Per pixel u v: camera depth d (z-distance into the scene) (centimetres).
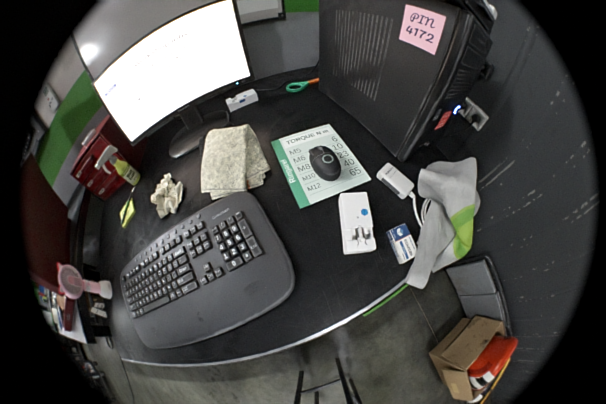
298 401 34.5
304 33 50.4
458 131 55.9
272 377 60.6
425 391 40.8
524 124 20.5
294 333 21.8
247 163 33.5
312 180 34.3
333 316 23.1
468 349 35.3
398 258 26.3
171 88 28.6
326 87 46.0
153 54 17.7
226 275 25.2
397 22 14.5
